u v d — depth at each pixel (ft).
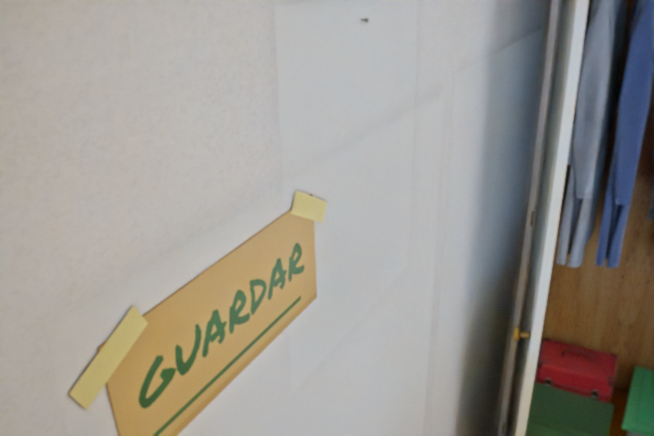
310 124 2.077
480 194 4.436
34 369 1.246
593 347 8.471
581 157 6.101
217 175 1.678
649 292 7.823
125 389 1.486
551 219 3.820
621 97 5.675
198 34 1.506
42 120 1.161
